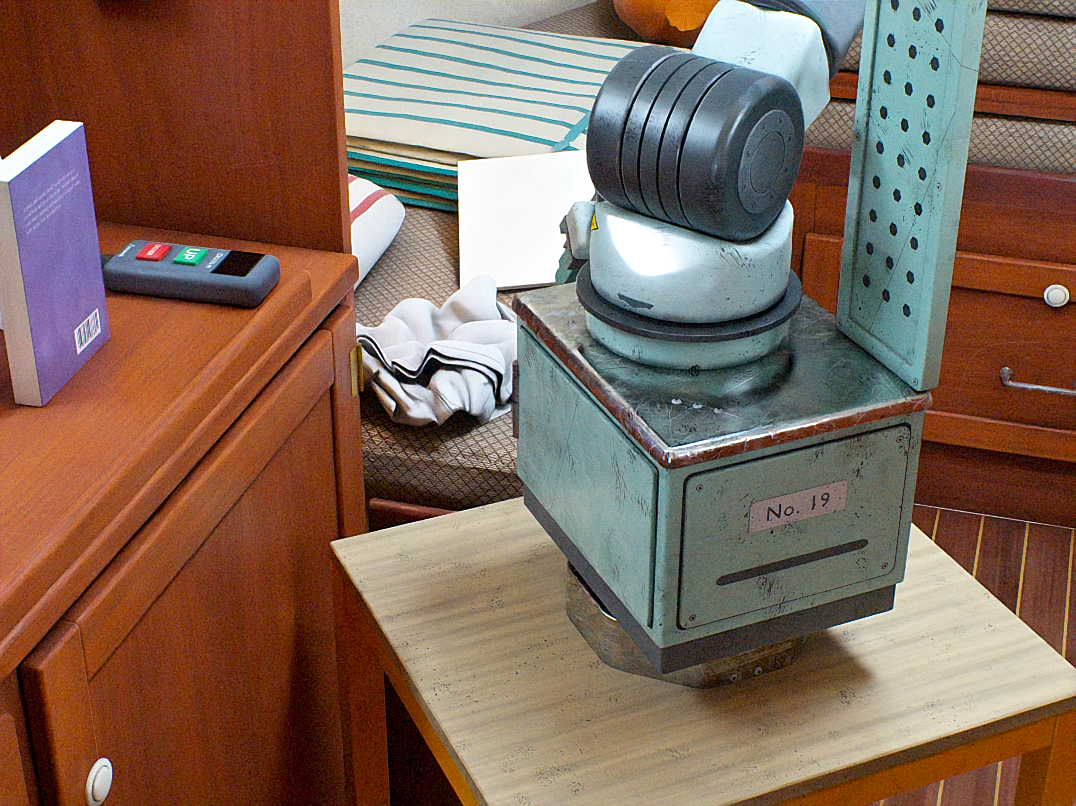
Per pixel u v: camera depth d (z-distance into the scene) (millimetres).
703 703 1329
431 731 1339
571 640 1394
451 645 1388
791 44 1262
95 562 1157
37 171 1256
